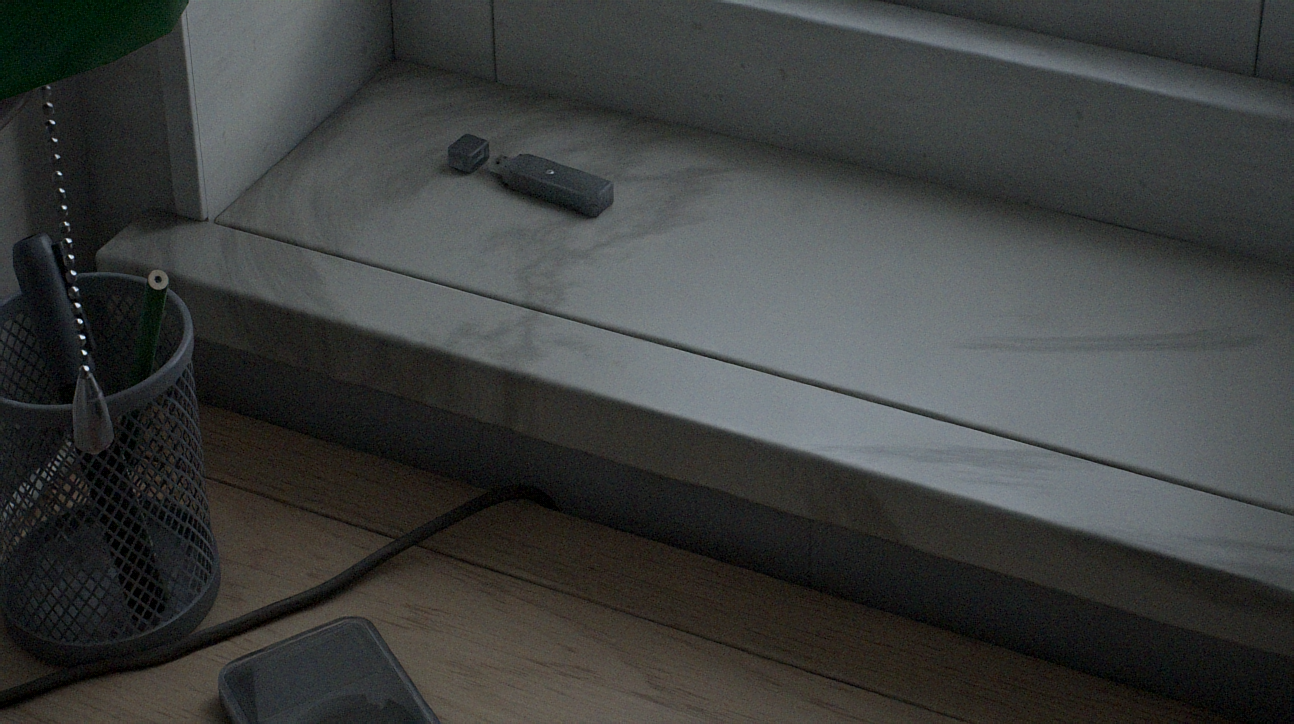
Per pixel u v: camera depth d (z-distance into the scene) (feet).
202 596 2.753
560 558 2.859
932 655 2.709
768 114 3.220
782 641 2.731
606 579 2.826
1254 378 2.762
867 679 2.676
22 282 2.638
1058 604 2.745
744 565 2.932
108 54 1.710
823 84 3.161
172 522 2.674
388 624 2.761
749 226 3.054
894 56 3.095
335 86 3.326
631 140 3.245
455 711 2.638
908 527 2.627
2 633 2.753
